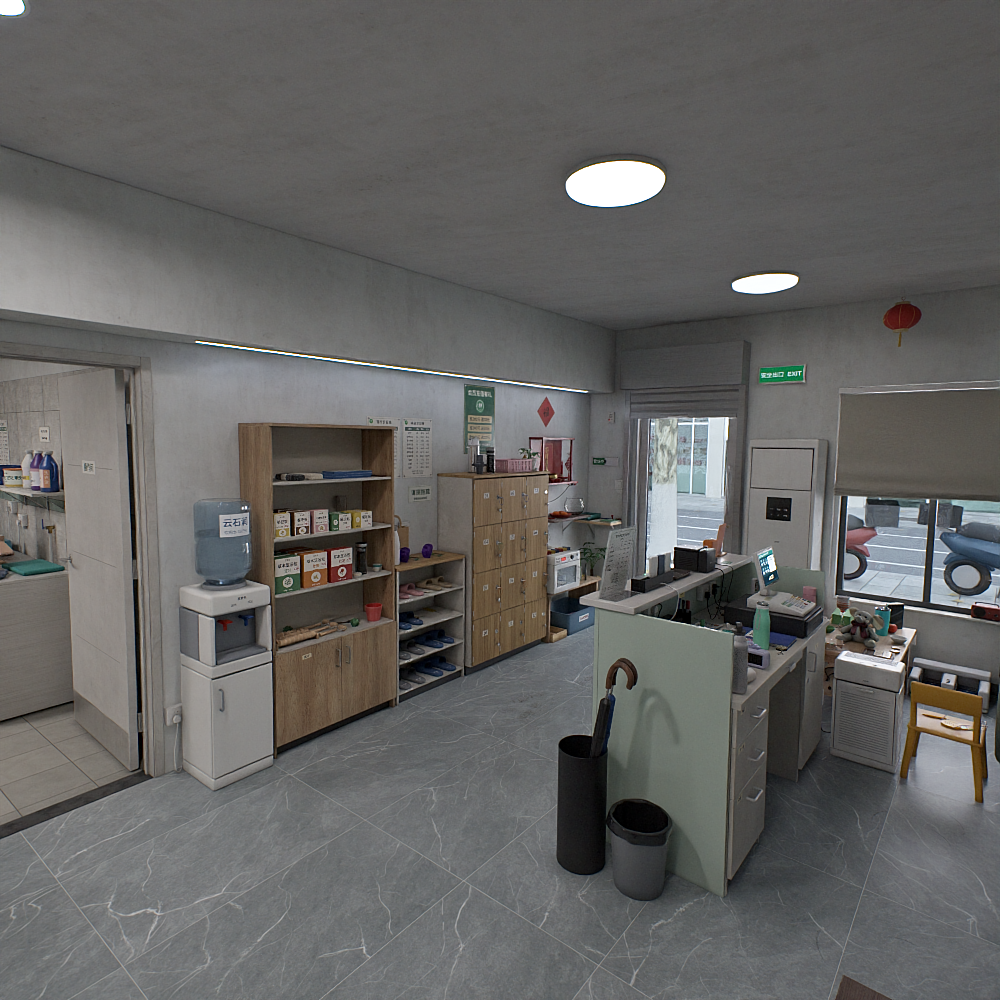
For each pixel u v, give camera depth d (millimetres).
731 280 4116
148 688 3174
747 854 2651
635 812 2547
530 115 2055
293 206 2885
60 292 2522
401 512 4370
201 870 2523
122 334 2926
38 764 3328
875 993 1505
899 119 2086
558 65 1786
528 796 3041
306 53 1750
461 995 1974
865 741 3373
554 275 4017
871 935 2245
